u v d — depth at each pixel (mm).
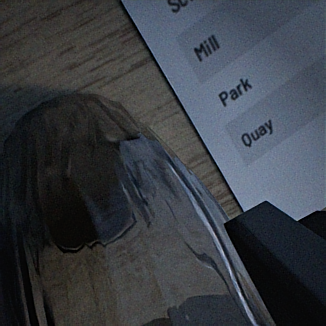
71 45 219
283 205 269
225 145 249
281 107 245
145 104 235
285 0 223
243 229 64
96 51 221
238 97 239
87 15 214
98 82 227
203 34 224
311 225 63
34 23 213
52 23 214
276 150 255
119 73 227
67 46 219
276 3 223
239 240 62
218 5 220
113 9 215
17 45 215
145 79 230
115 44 221
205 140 246
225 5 220
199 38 225
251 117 245
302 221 66
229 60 231
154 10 217
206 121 242
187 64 229
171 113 239
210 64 231
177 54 226
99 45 221
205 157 252
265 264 52
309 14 227
